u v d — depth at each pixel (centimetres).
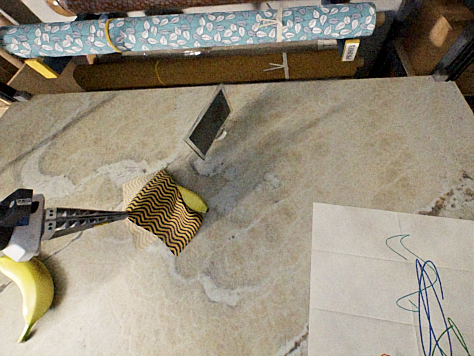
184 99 68.4
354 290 41.3
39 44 63.7
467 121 59.0
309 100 65.6
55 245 48.2
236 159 56.7
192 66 82.9
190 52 89.9
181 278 43.8
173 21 61.5
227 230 48.0
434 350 36.6
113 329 40.2
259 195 51.6
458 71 63.4
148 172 56.1
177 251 46.2
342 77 88.7
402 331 38.0
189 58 91.4
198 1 76.7
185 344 38.6
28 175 57.5
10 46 64.0
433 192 49.9
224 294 42.1
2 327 41.2
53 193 54.5
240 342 38.4
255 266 44.2
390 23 107.1
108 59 91.5
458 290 40.5
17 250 29.6
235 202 51.0
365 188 51.1
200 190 53.0
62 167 58.2
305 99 65.8
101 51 66.4
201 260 45.2
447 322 38.3
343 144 57.4
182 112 65.7
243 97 67.5
